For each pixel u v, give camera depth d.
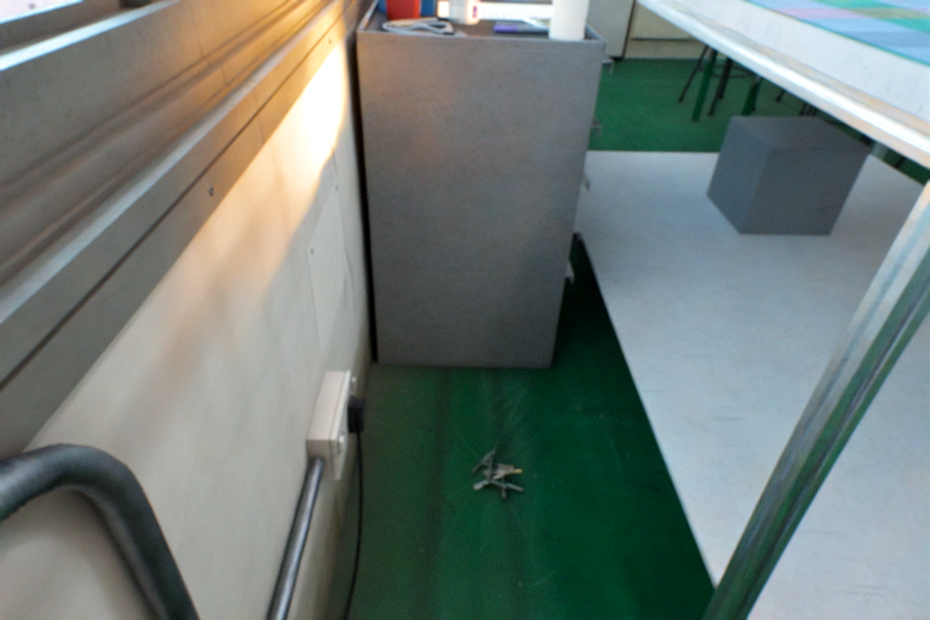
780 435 1.092
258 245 0.588
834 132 1.737
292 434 0.740
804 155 1.632
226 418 0.513
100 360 0.327
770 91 4.066
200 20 0.539
